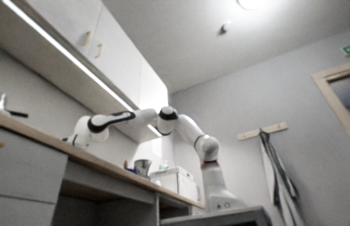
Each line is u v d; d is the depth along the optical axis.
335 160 1.861
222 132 2.515
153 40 2.403
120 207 1.133
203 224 0.755
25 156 0.494
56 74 1.124
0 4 0.800
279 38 2.505
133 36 2.338
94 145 1.355
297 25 2.370
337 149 1.897
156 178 1.780
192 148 2.586
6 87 0.935
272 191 1.842
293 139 2.111
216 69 2.874
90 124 0.971
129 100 1.367
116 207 1.145
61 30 0.933
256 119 2.405
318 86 2.264
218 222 0.734
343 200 1.697
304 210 1.776
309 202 1.789
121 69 1.359
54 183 0.543
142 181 0.934
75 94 1.273
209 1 2.064
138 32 2.300
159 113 1.137
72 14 1.042
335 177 1.798
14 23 0.868
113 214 1.130
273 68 2.661
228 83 2.862
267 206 1.912
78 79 1.168
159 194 1.103
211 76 2.986
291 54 2.649
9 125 0.474
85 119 1.066
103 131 1.009
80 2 1.140
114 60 1.306
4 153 0.455
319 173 1.864
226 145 2.406
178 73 2.887
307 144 2.030
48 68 1.084
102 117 1.003
